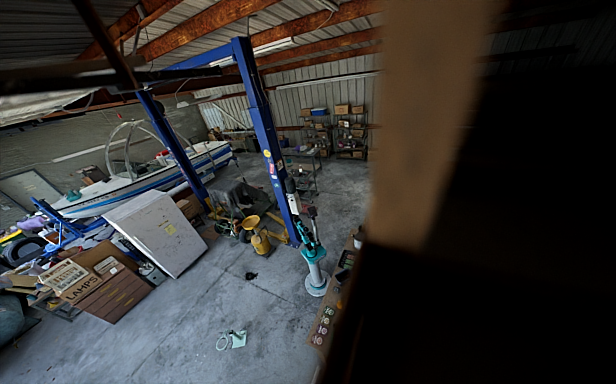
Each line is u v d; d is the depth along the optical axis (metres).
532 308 0.356
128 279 2.979
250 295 3.044
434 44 0.140
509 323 0.425
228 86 8.371
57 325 2.980
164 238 3.134
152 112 3.648
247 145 9.449
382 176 0.230
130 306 3.056
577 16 3.370
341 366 0.291
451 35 0.132
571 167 0.917
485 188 0.787
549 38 3.760
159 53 3.050
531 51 3.980
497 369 0.363
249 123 9.165
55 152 5.841
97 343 2.659
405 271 0.319
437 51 0.141
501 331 0.415
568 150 0.988
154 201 2.921
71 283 2.399
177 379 2.191
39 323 3.051
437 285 0.441
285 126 8.315
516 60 4.188
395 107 0.179
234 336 2.371
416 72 0.155
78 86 0.694
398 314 0.478
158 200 2.971
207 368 2.256
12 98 1.013
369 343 0.434
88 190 4.656
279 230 4.325
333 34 3.840
